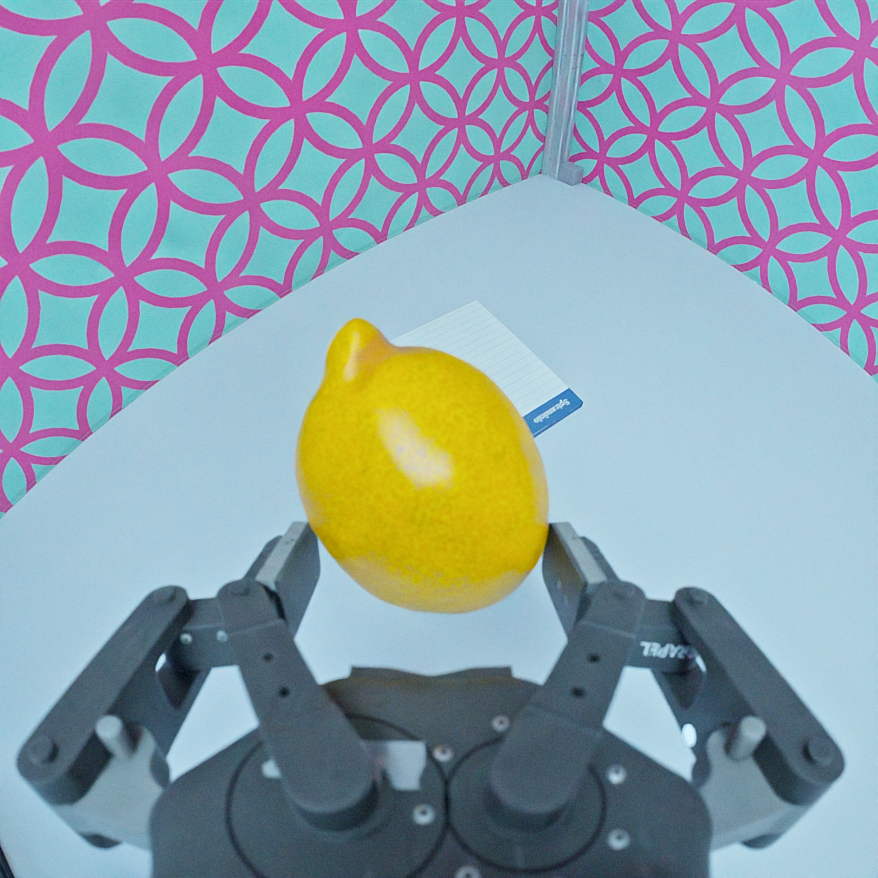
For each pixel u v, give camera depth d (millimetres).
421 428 96
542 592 261
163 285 314
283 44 231
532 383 339
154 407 356
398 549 98
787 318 392
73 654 235
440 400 99
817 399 330
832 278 332
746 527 271
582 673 61
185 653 81
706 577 256
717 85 300
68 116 165
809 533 262
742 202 375
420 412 97
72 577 268
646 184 465
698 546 268
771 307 401
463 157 447
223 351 387
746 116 300
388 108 338
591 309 394
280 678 59
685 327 381
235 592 86
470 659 242
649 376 349
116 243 257
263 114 268
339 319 398
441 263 437
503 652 243
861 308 318
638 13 297
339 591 267
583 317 388
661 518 282
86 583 266
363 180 386
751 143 318
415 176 425
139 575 272
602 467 306
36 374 264
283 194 338
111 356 316
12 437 272
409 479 94
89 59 148
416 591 107
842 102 206
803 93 232
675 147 396
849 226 281
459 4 281
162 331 343
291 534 120
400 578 104
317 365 369
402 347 118
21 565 271
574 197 518
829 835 135
